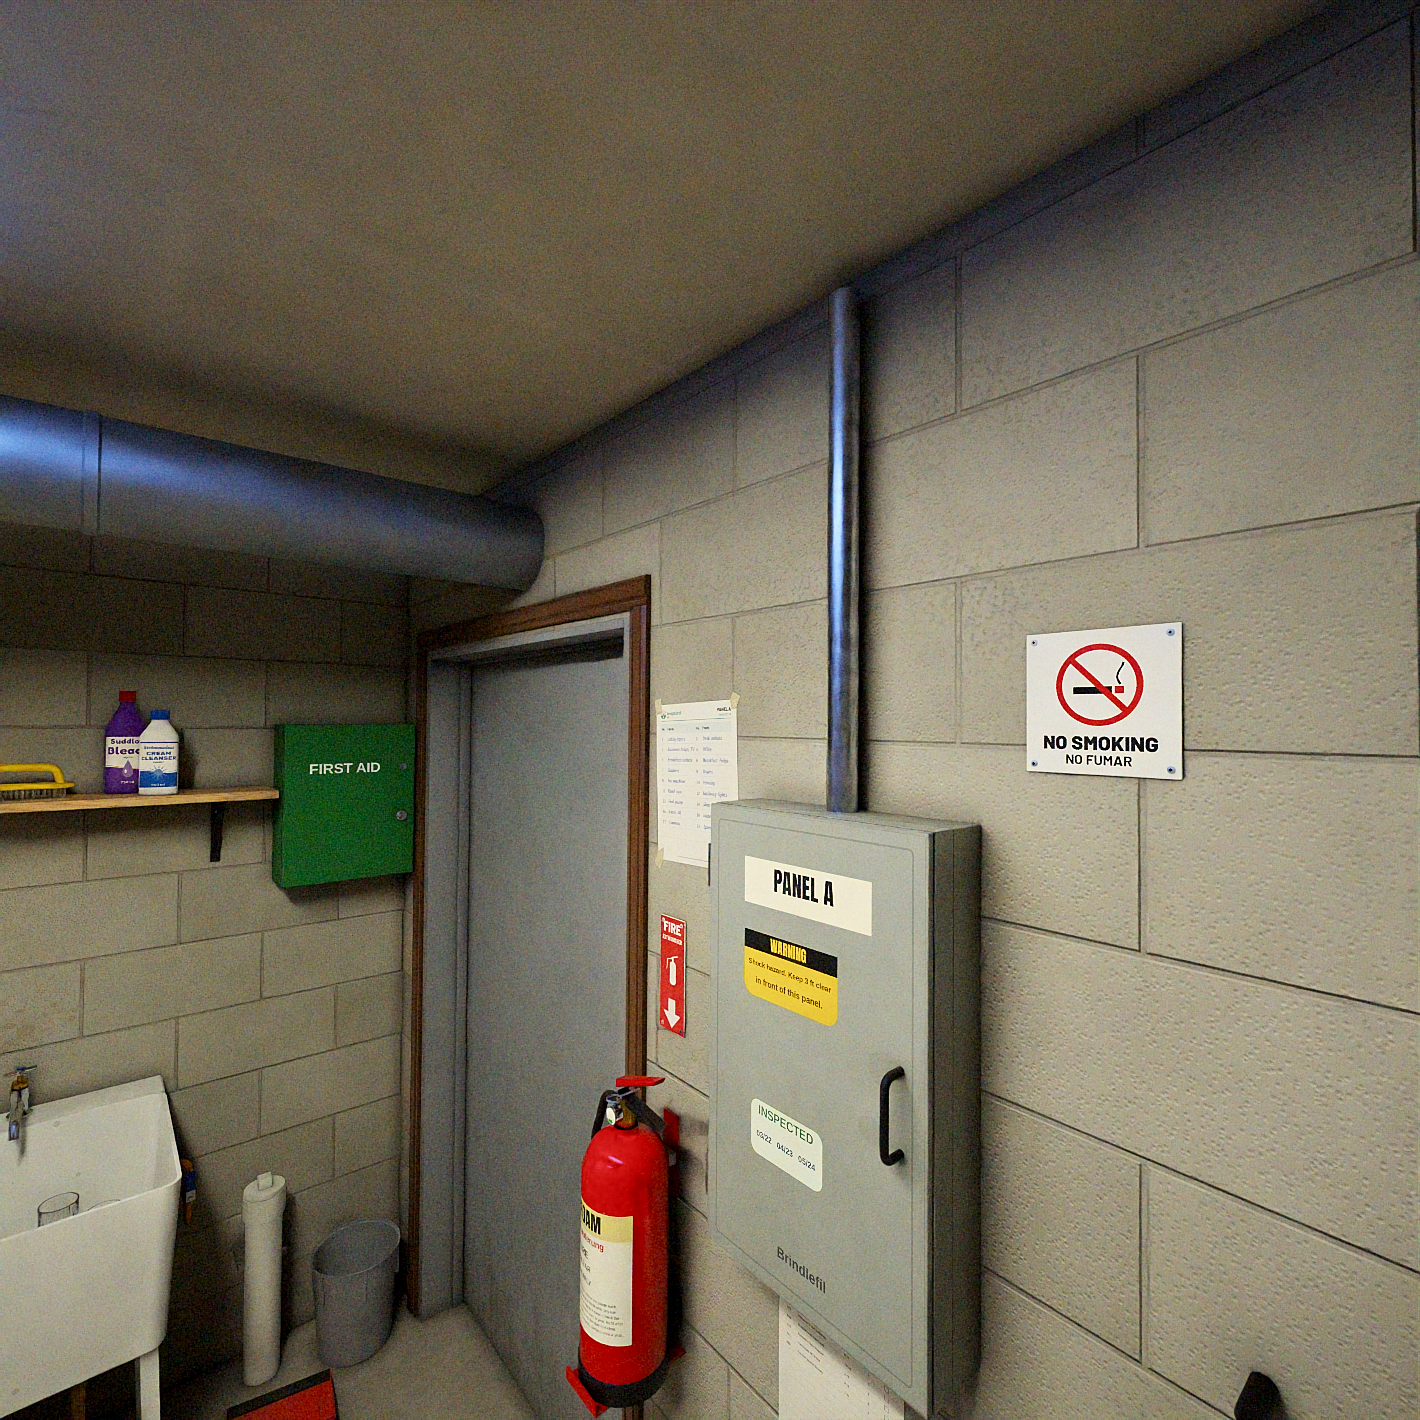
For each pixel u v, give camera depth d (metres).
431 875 2.220
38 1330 1.368
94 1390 1.866
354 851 2.142
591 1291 1.147
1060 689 0.771
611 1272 1.133
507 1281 2.029
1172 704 0.691
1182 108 0.697
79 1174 1.755
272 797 1.963
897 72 0.681
